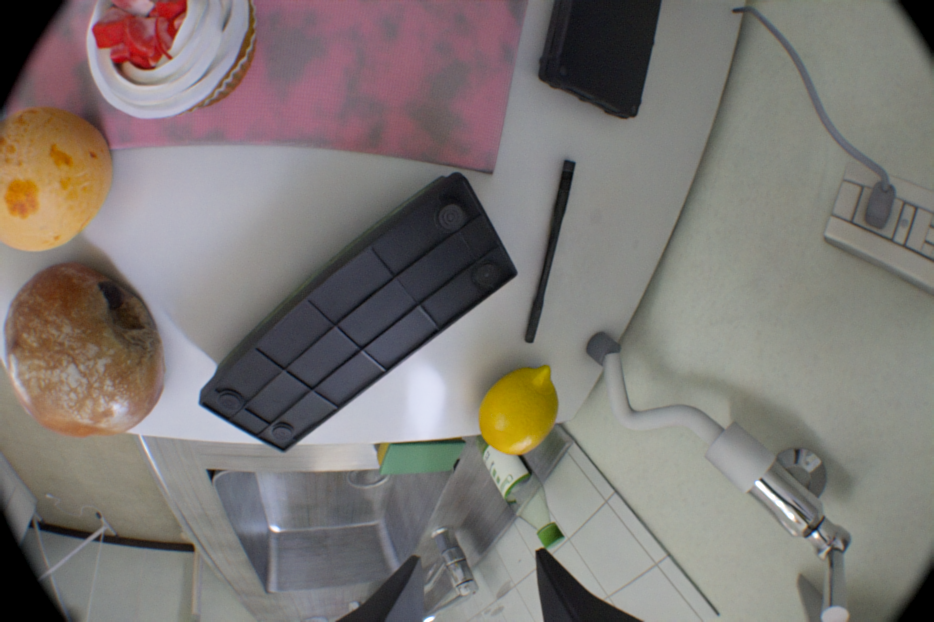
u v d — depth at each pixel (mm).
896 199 104
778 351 204
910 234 98
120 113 71
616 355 273
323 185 138
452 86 136
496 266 162
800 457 165
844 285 156
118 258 99
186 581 1072
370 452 369
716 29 176
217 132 101
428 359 219
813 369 174
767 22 113
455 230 143
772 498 140
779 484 140
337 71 112
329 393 158
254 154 115
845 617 51
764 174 216
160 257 112
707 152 269
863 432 128
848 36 112
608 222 229
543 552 67
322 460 342
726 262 254
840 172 153
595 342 285
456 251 150
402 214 131
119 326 96
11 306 50
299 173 130
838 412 150
